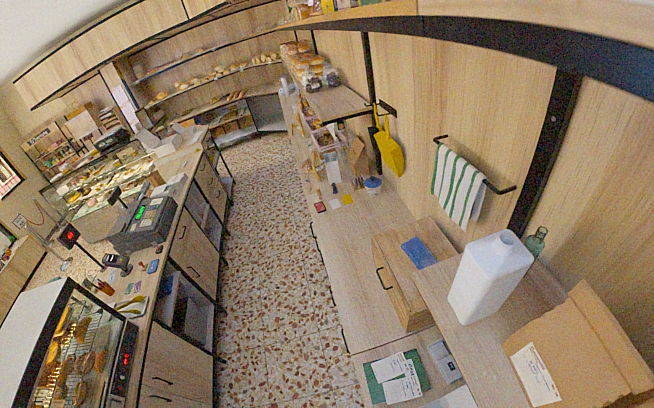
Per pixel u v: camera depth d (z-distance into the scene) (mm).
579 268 376
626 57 68
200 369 1366
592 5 70
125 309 1159
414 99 872
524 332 296
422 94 805
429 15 205
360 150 1505
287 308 1992
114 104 3974
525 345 292
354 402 1371
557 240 425
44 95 2748
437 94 718
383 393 699
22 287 2821
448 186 725
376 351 824
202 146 2645
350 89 1654
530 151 443
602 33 72
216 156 3108
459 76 584
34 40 2195
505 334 378
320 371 1566
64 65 2627
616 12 61
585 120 298
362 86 1392
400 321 875
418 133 939
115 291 1277
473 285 341
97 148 2711
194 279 1727
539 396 252
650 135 200
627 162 245
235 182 3611
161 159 2592
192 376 1260
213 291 1957
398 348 814
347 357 1606
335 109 1334
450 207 733
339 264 1147
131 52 3286
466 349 381
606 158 279
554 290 403
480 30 155
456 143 713
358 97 1418
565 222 395
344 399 1396
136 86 3732
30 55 2568
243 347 1790
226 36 3852
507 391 309
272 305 2038
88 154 2825
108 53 2789
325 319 1859
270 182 3457
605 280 317
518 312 399
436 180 791
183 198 1908
